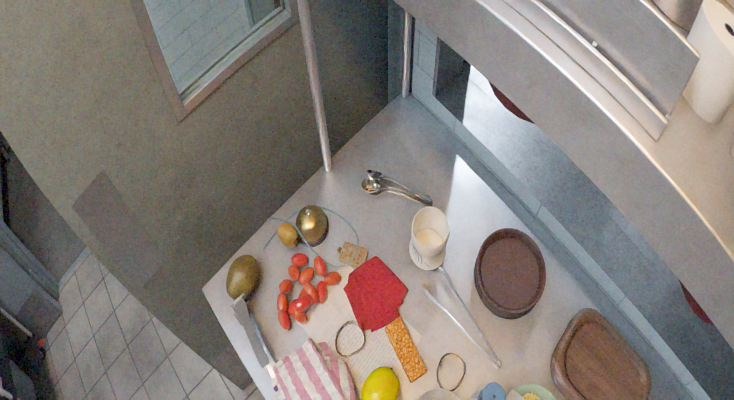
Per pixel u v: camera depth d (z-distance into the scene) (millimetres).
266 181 1118
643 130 334
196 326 1176
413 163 1132
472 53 445
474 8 407
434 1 447
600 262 962
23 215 1988
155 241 873
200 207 953
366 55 1173
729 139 339
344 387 830
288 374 839
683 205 311
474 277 976
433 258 958
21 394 1218
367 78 1238
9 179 2113
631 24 305
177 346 1752
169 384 1667
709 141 335
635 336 927
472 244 1036
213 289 961
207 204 970
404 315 956
